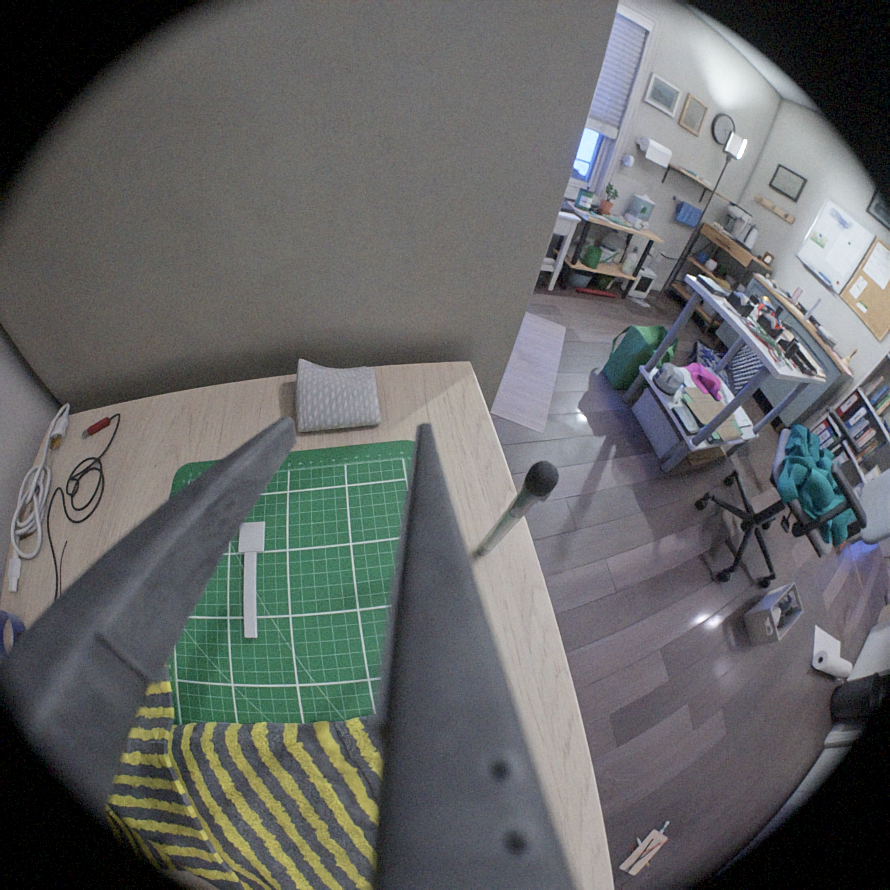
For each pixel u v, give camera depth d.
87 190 0.111
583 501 1.130
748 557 1.047
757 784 0.430
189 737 0.119
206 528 0.056
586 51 0.114
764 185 1.276
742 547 0.959
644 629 0.872
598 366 1.600
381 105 0.154
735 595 0.944
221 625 0.182
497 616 0.218
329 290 0.286
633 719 0.697
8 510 0.162
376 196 0.219
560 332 1.724
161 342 0.269
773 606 0.844
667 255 2.161
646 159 1.437
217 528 0.060
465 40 0.113
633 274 1.996
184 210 0.174
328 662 0.183
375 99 0.148
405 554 0.051
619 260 2.055
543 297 1.944
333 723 0.149
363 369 0.333
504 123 0.177
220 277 0.238
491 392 0.471
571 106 0.161
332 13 0.080
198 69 0.082
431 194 0.226
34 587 0.142
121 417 0.267
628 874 0.326
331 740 0.139
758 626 0.802
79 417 0.256
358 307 0.310
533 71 0.136
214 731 0.127
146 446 0.253
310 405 0.277
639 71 0.873
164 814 0.075
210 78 0.093
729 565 1.021
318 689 0.172
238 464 0.071
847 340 1.060
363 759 0.141
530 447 1.238
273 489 0.248
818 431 1.301
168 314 0.247
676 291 2.316
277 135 0.153
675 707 0.708
